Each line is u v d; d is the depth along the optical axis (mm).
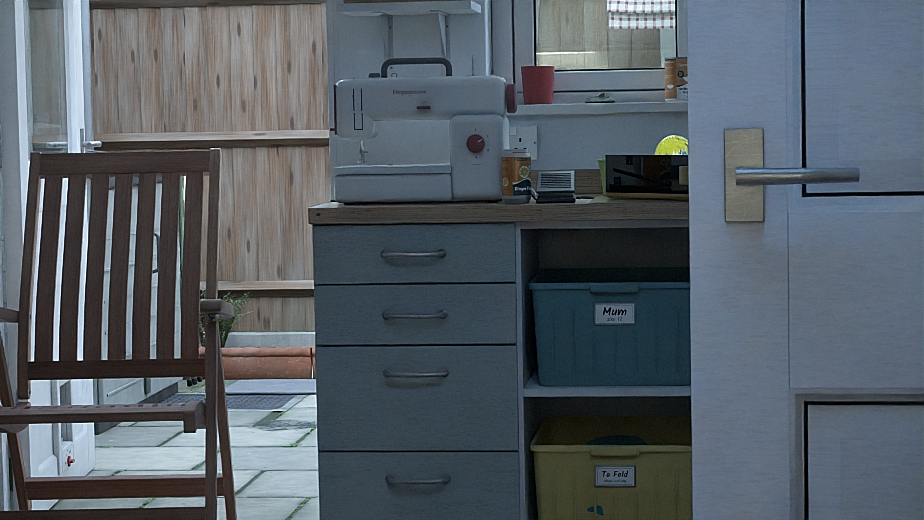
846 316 2220
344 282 4665
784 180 2159
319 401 4692
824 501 2246
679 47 5256
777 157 2218
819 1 2208
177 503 5994
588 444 4866
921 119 2198
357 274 4661
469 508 4672
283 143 9171
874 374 2221
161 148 9245
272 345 9235
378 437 4683
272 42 9167
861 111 2206
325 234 4662
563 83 5295
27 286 5011
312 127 9172
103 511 4649
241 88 9194
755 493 2248
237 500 6018
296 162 9193
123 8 9224
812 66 2216
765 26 2210
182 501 6021
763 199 2220
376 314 4663
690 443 5093
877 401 2234
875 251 2211
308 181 9189
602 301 4652
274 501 5991
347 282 4665
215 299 4650
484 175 4689
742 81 2218
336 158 5218
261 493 6131
